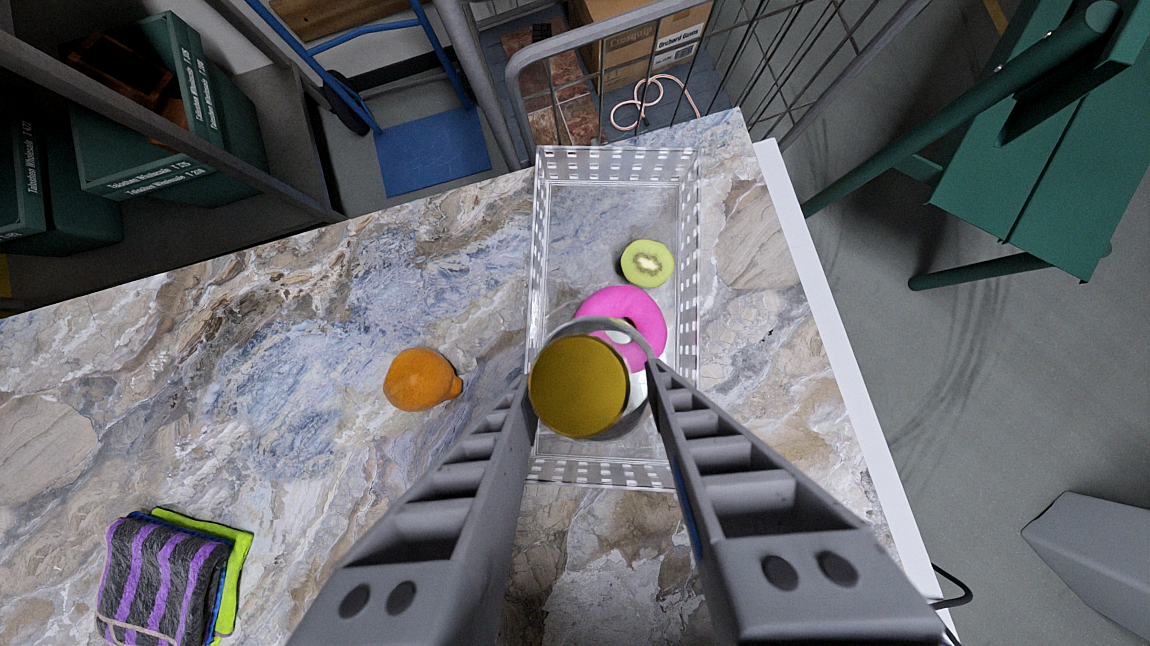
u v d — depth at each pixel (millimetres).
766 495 69
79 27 951
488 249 436
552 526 401
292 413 426
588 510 401
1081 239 760
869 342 1193
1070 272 755
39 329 451
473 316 428
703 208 429
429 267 437
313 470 419
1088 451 1132
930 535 1128
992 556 1114
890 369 1182
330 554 408
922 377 1175
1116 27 478
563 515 401
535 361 106
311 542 411
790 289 415
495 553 76
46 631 414
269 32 1091
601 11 924
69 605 416
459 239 439
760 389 405
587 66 1124
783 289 415
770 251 420
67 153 1017
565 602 392
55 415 439
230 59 1132
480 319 428
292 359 433
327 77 1059
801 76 1296
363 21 1119
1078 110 791
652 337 373
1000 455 1142
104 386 440
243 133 1037
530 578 396
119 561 382
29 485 432
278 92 1137
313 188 1100
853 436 396
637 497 400
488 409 108
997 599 1102
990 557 1114
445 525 75
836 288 1216
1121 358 1154
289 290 442
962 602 374
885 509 390
